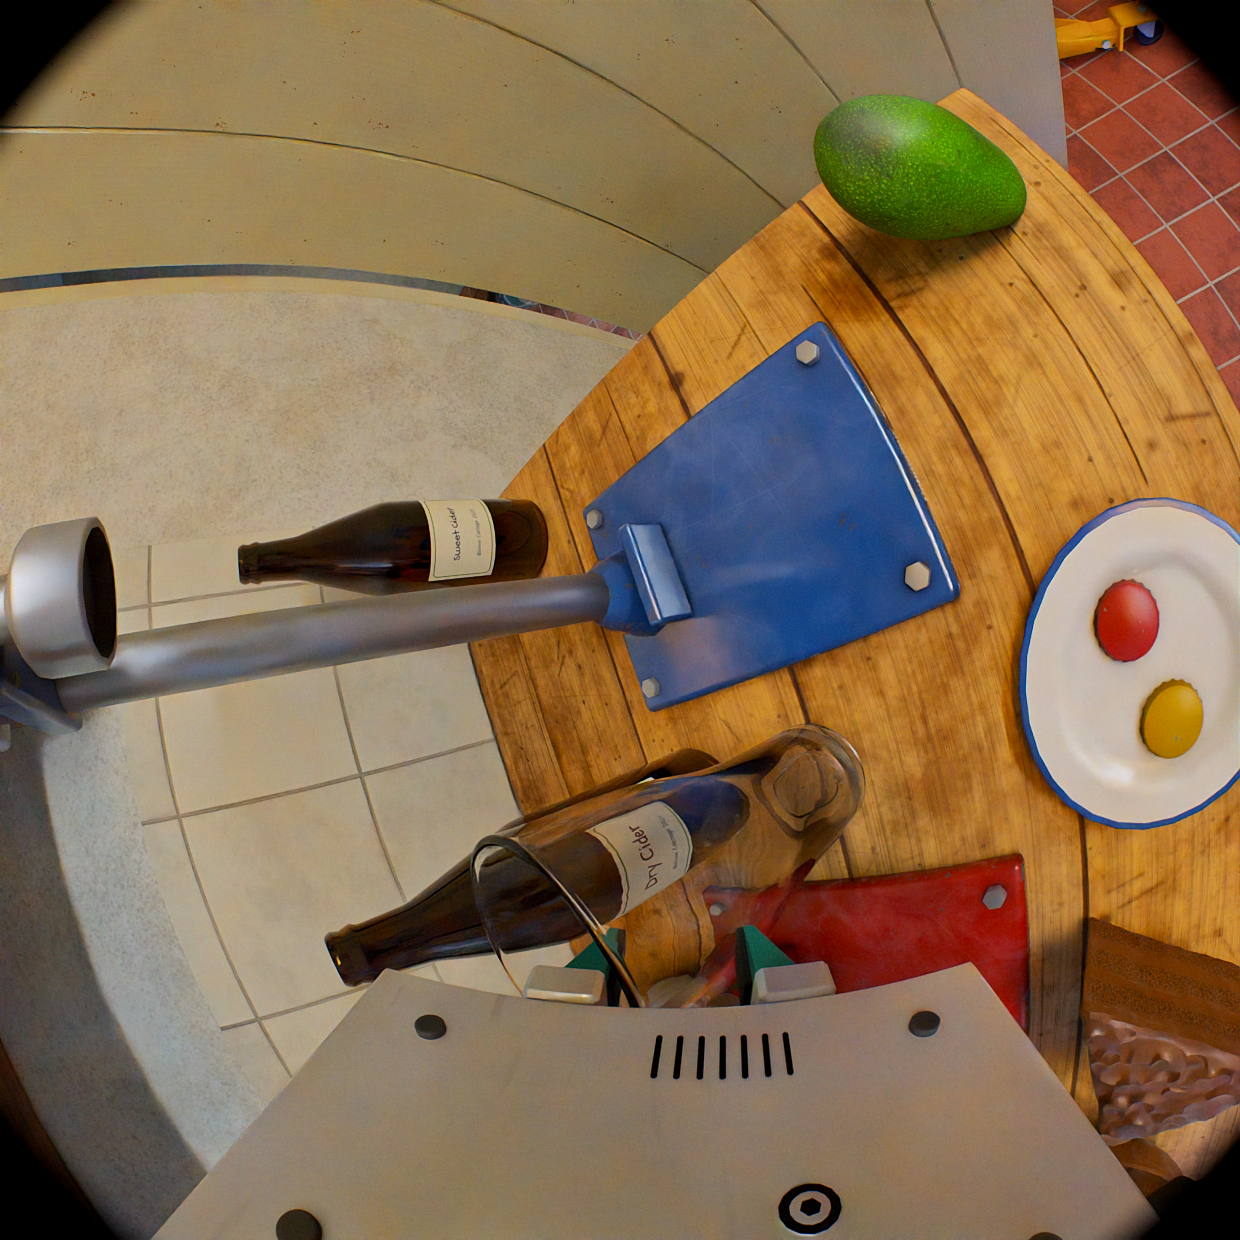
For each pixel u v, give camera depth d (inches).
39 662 2.18
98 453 9.02
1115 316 3.93
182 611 10.37
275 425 14.09
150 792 8.26
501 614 8.84
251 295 14.15
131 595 9.25
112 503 9.32
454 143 12.82
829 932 8.88
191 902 7.95
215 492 12.09
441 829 13.65
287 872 10.21
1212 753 3.34
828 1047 2.30
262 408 13.84
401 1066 2.14
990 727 6.83
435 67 8.88
